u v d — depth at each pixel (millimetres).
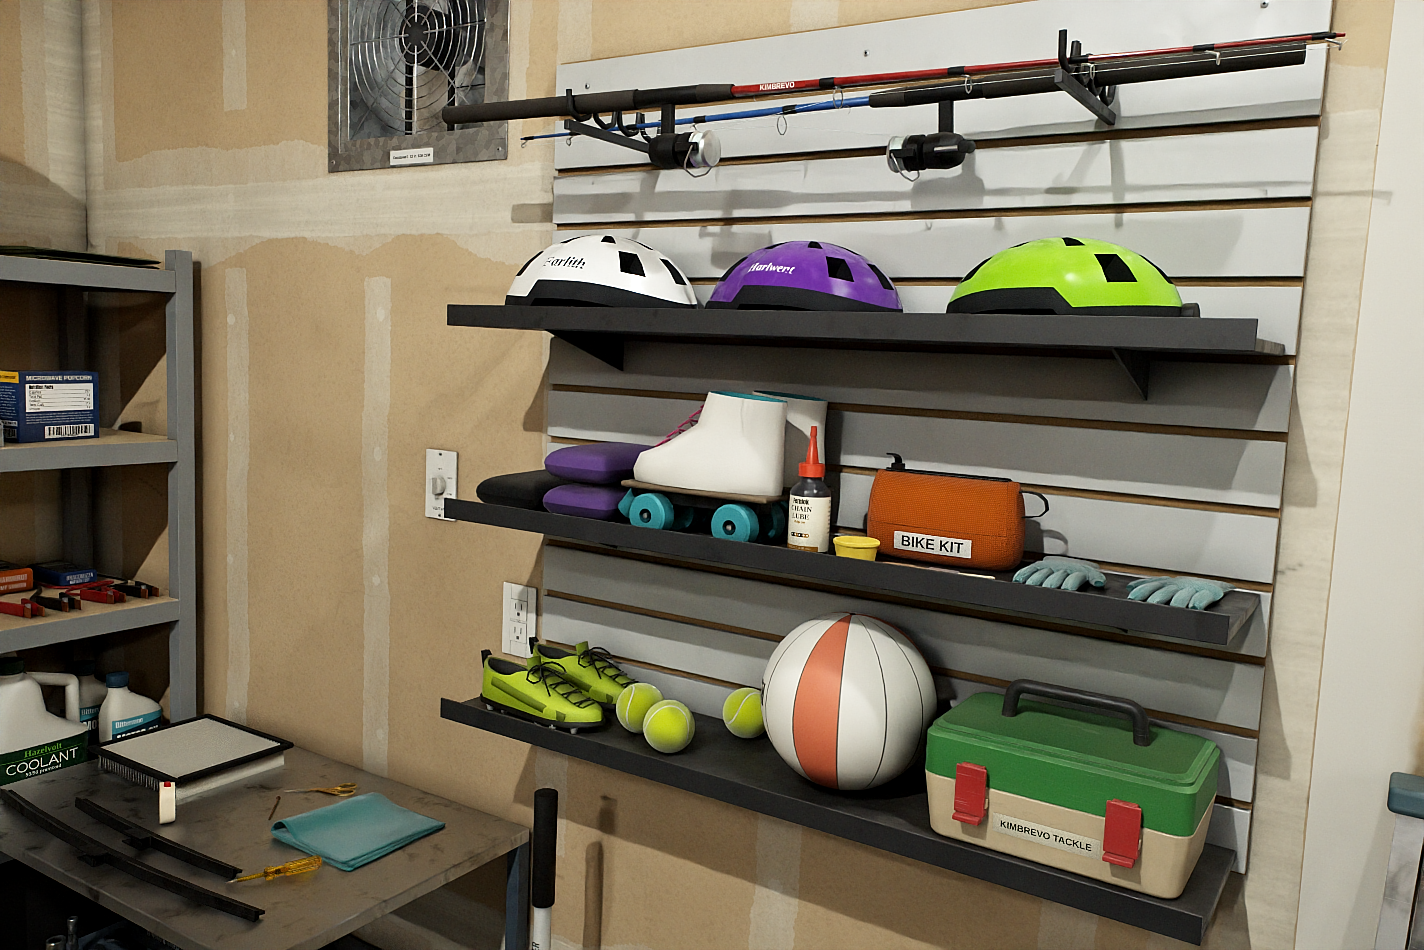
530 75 1678
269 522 2097
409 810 1807
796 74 1417
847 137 1385
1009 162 1278
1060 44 1040
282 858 1637
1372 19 1096
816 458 1243
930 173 1330
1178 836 1055
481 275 1760
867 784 1259
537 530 1418
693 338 1541
